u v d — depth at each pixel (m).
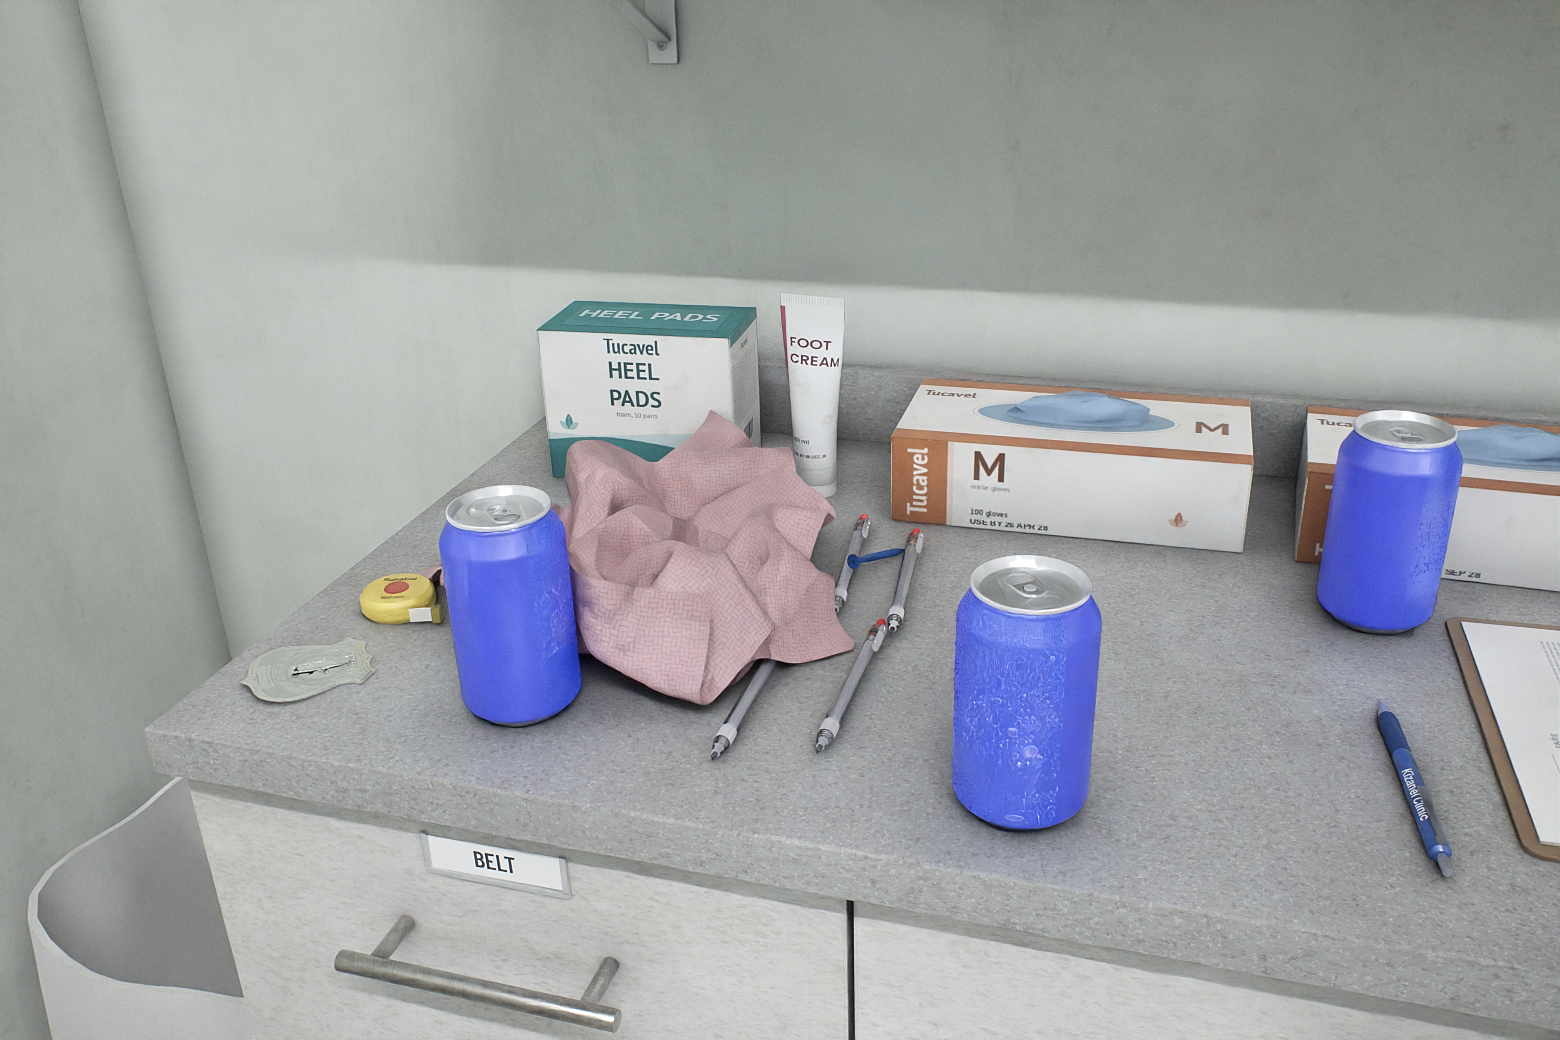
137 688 1.342
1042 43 0.969
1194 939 0.601
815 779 0.691
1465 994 0.572
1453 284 0.954
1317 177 0.952
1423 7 0.890
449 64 1.110
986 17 0.973
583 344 1.002
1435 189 0.933
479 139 1.130
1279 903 0.598
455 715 0.755
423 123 1.139
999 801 0.633
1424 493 0.754
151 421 1.324
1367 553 0.778
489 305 1.193
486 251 1.172
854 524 0.964
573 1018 0.709
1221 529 0.901
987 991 0.675
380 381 1.262
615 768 0.705
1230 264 0.993
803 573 0.804
